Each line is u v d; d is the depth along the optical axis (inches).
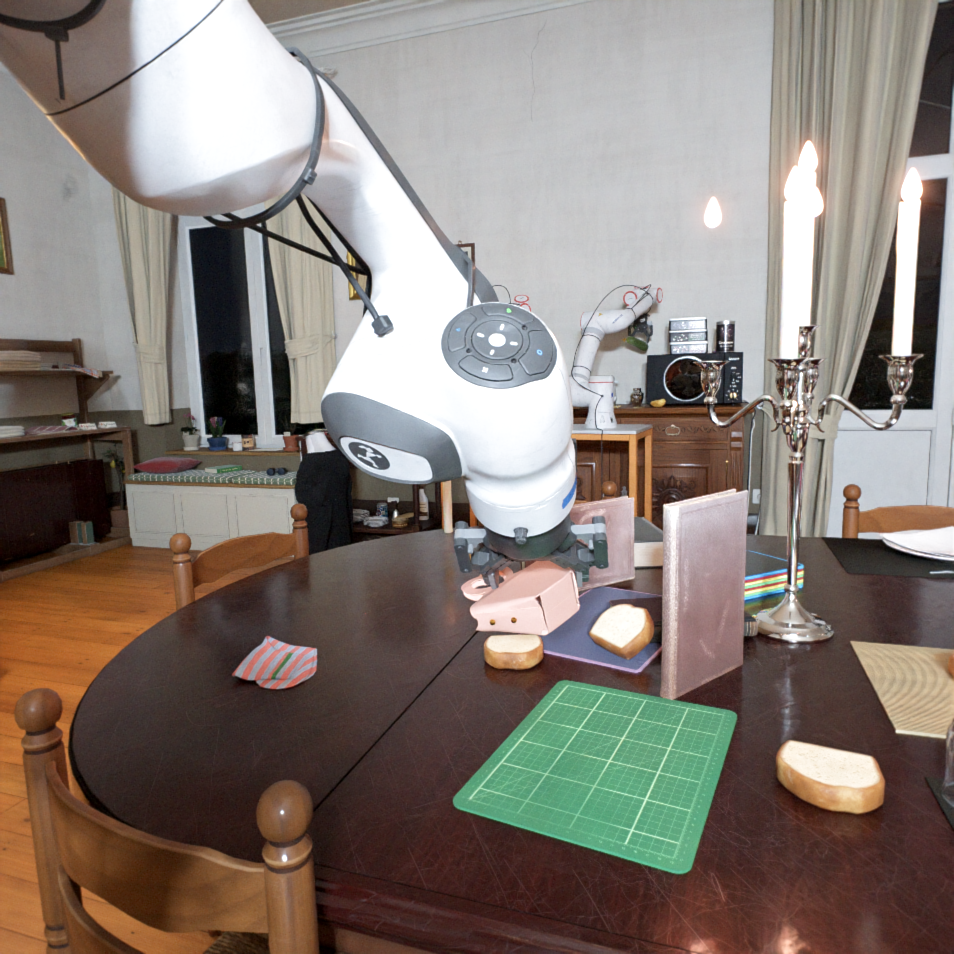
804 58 141.12
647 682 36.07
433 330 18.07
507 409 16.83
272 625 46.02
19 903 63.28
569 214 164.37
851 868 22.38
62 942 27.87
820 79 143.00
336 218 19.02
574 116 160.90
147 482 194.63
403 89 173.12
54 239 198.08
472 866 22.97
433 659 39.77
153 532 197.29
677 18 151.16
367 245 19.74
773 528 154.40
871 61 134.10
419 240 19.46
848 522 67.69
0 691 107.51
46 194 195.46
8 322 185.77
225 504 187.75
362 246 19.86
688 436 143.31
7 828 74.09
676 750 29.38
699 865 22.72
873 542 62.38
